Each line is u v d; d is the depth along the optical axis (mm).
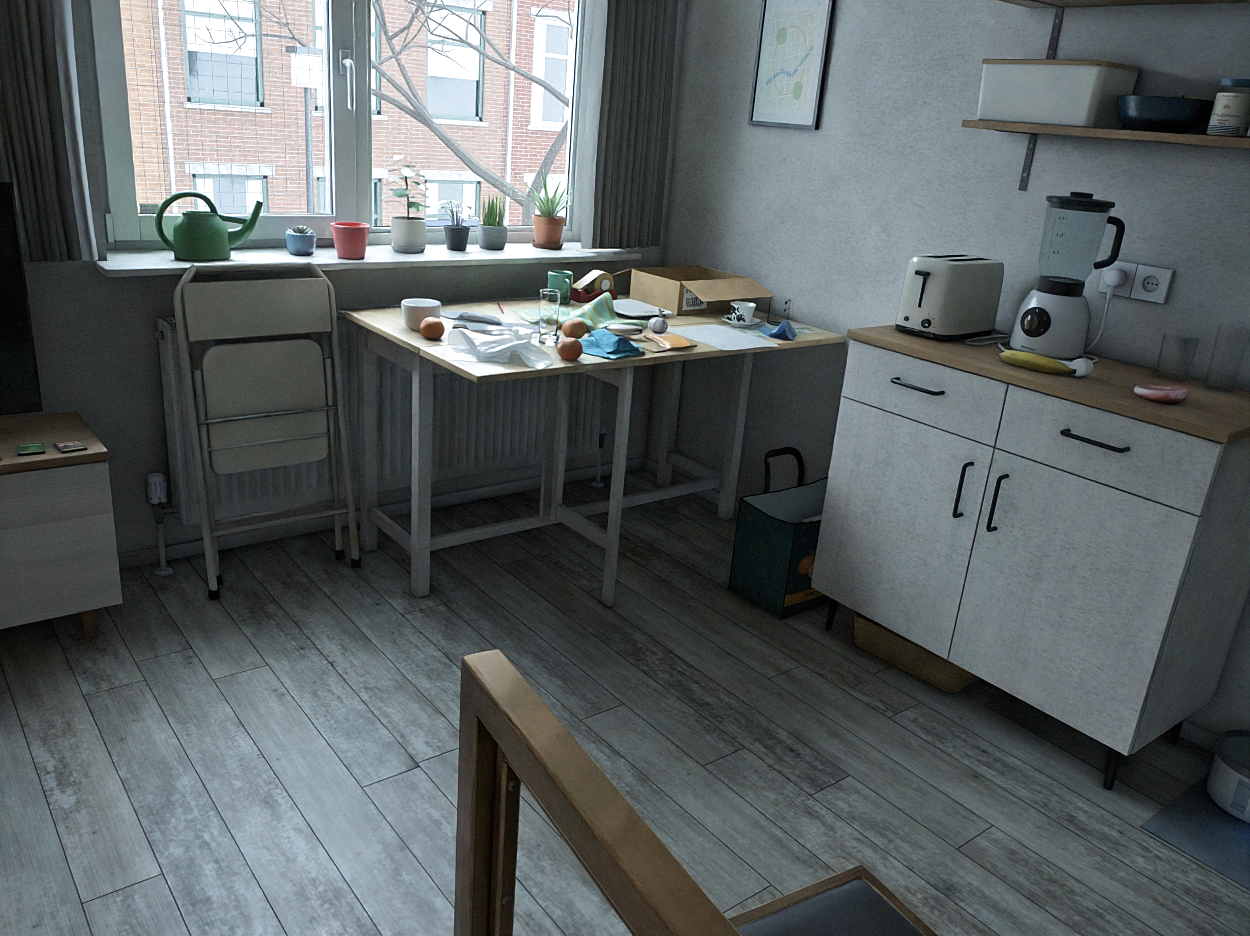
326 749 2123
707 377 3591
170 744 2098
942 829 2033
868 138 2889
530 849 1886
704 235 3492
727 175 3359
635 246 3476
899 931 1169
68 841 1813
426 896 1756
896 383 2380
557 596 2865
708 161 3420
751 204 3293
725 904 1793
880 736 2329
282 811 1932
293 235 2827
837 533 2644
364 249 2871
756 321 3062
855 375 2516
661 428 3843
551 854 1878
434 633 2615
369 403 2886
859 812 2064
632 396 3808
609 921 1734
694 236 3533
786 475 3354
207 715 2203
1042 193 2503
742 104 3257
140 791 1954
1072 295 2302
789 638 2738
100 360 2613
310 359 2768
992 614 2306
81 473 2280
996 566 2279
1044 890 1890
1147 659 2034
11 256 2227
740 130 3281
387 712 2266
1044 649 2215
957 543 2352
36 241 2363
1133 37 2277
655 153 3408
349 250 2842
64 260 2404
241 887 1742
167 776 2001
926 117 2729
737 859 1904
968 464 2271
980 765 2251
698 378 3630
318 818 1921
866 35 2842
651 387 3853
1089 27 2351
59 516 2281
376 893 1753
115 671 2336
